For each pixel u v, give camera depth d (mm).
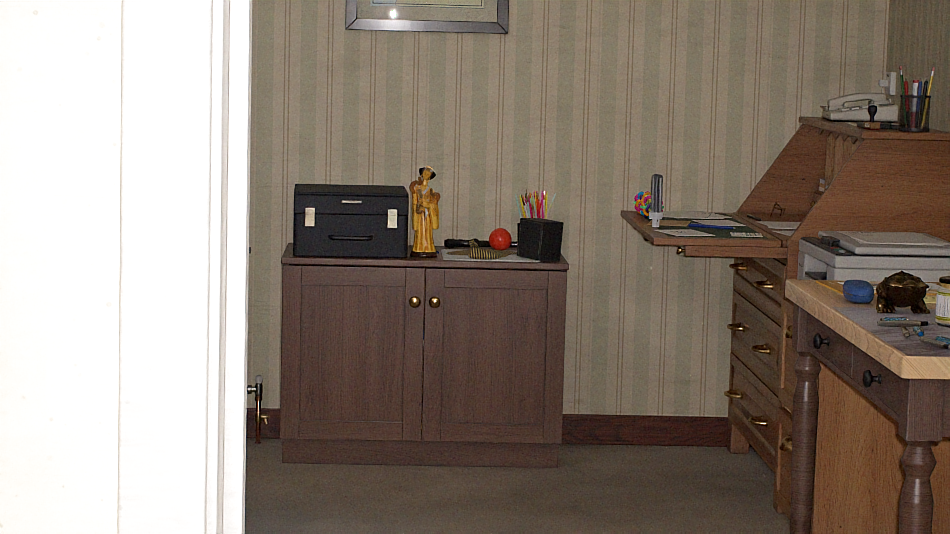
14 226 1271
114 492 1291
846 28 6785
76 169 1269
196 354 1273
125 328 1267
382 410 6429
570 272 6838
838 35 6786
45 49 1260
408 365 6408
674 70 6778
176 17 1248
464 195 6797
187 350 1272
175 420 1275
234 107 1312
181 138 1257
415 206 6445
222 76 1267
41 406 1284
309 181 6773
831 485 5472
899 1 6645
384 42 6733
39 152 1267
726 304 6869
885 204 5892
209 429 1289
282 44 6722
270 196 6774
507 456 6502
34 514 1291
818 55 6791
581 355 6869
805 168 6759
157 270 1263
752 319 6462
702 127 6802
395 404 6428
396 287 6389
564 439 6882
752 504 6089
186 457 1279
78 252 1274
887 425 5460
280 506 5908
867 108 6423
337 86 6743
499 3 6713
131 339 1267
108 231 1274
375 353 6409
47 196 1270
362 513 5850
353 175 6776
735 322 6733
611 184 6811
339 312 6391
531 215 6633
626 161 6805
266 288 6806
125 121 1253
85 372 1283
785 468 5803
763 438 6233
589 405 6889
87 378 1283
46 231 1272
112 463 1289
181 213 1262
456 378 6427
